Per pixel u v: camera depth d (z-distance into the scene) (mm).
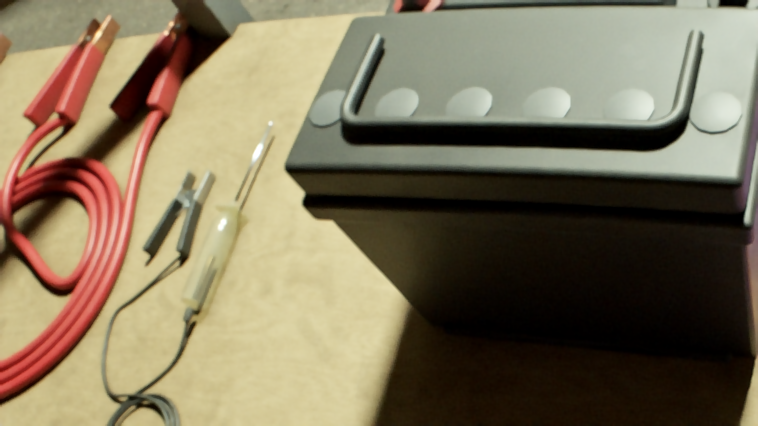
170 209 590
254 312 552
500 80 348
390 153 341
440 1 405
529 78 345
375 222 380
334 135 351
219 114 639
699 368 485
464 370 508
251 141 618
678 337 469
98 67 698
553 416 488
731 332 449
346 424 507
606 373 493
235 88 648
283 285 557
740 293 401
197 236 589
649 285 410
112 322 571
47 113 683
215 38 679
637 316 450
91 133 665
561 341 495
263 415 519
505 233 381
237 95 644
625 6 358
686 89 319
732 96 323
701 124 320
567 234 372
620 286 416
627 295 426
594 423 482
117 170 637
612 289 422
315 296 548
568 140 329
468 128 331
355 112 355
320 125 354
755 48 333
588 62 344
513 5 368
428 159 336
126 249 595
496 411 494
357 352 526
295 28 665
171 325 561
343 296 544
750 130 320
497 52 355
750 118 321
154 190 618
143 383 546
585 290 428
